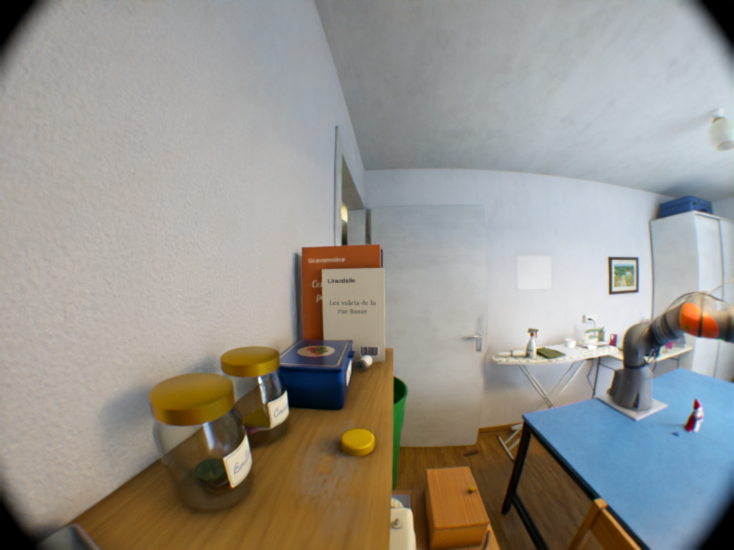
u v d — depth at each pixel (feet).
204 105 0.707
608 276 5.681
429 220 5.851
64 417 0.243
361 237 6.151
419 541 1.357
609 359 5.590
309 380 0.922
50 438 0.194
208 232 0.829
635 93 2.059
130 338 0.474
